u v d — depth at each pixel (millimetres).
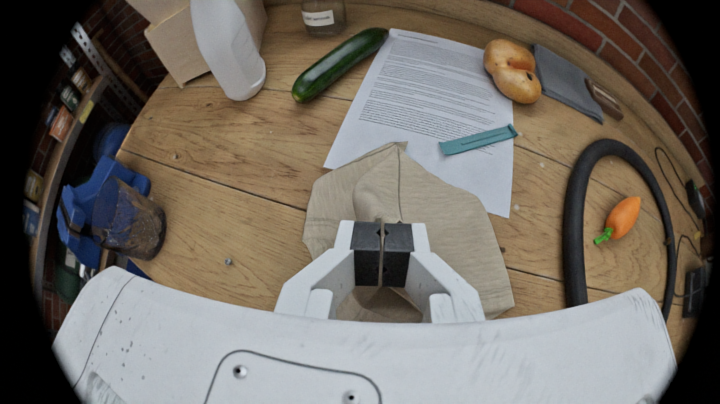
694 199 196
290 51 355
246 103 318
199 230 255
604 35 234
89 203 181
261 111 310
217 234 253
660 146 289
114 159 231
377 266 82
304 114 303
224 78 266
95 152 526
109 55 453
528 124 291
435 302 60
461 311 57
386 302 192
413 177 253
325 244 245
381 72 324
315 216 253
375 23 376
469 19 372
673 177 259
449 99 304
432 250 226
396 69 326
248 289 232
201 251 246
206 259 243
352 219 251
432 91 310
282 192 267
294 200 263
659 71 168
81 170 553
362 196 161
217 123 309
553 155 274
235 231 253
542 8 282
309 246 244
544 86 311
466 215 228
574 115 300
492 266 224
